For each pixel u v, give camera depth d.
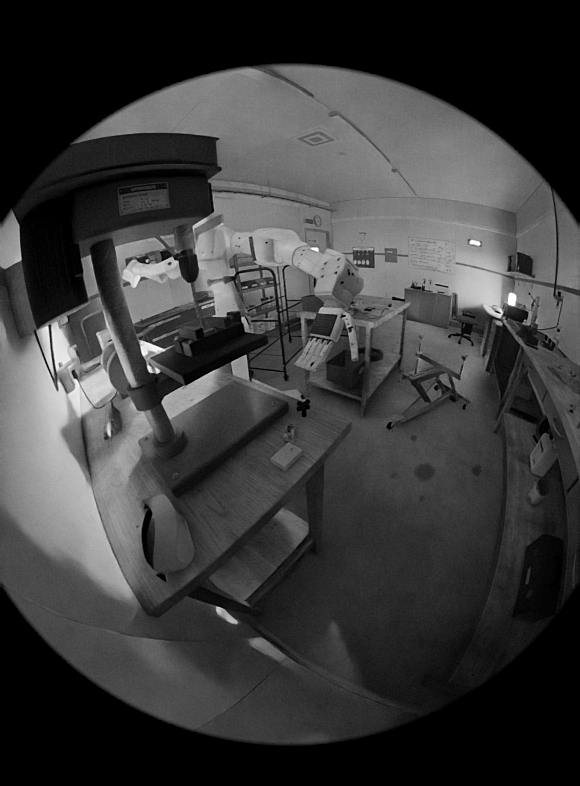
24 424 0.208
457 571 0.782
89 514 0.313
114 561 0.273
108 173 0.130
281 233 0.604
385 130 0.984
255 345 0.474
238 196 2.669
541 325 1.549
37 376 0.351
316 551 1.035
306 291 4.896
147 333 2.233
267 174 2.412
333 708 0.185
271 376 2.746
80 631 0.068
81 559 0.177
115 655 0.077
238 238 0.669
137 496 0.415
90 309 1.887
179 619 0.292
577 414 0.401
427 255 3.716
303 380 2.593
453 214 2.759
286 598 0.860
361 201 3.848
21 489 0.130
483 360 2.738
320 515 0.818
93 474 0.464
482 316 3.569
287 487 0.427
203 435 0.523
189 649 0.205
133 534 0.336
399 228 3.755
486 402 1.909
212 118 0.771
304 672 0.424
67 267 0.182
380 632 0.638
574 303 0.723
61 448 0.354
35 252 0.122
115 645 0.092
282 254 0.637
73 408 0.665
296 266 0.631
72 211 0.132
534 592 0.293
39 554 0.099
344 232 4.631
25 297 0.239
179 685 0.097
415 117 0.603
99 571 0.199
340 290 0.490
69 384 0.641
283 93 0.543
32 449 0.208
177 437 0.470
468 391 2.111
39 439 0.252
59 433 0.384
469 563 0.791
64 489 0.265
